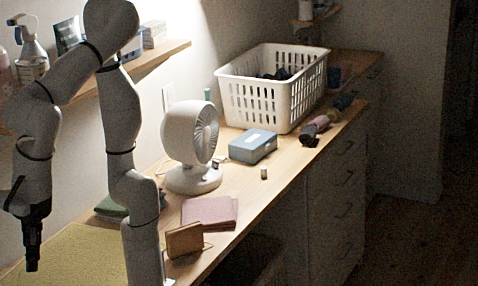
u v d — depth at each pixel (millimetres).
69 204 2098
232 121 2701
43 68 1671
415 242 3396
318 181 2509
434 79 3453
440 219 3579
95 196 2201
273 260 2455
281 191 2214
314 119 2616
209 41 2669
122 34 1416
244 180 2291
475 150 4296
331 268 2796
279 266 2530
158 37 2130
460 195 3796
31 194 1303
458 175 4009
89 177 2159
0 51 1617
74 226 2072
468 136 4490
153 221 1640
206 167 2287
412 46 3441
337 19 3580
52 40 1930
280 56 2961
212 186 2235
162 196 2145
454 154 4261
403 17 3406
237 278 2628
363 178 2999
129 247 1649
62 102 1307
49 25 1912
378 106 3621
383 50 3523
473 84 4459
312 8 3256
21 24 1695
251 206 2127
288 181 2266
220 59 2766
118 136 1537
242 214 2086
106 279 1815
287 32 3292
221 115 2846
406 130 3636
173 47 2114
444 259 3257
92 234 2025
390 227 3532
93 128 2139
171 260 1882
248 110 2638
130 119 1522
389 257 3290
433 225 3530
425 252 3315
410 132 3629
